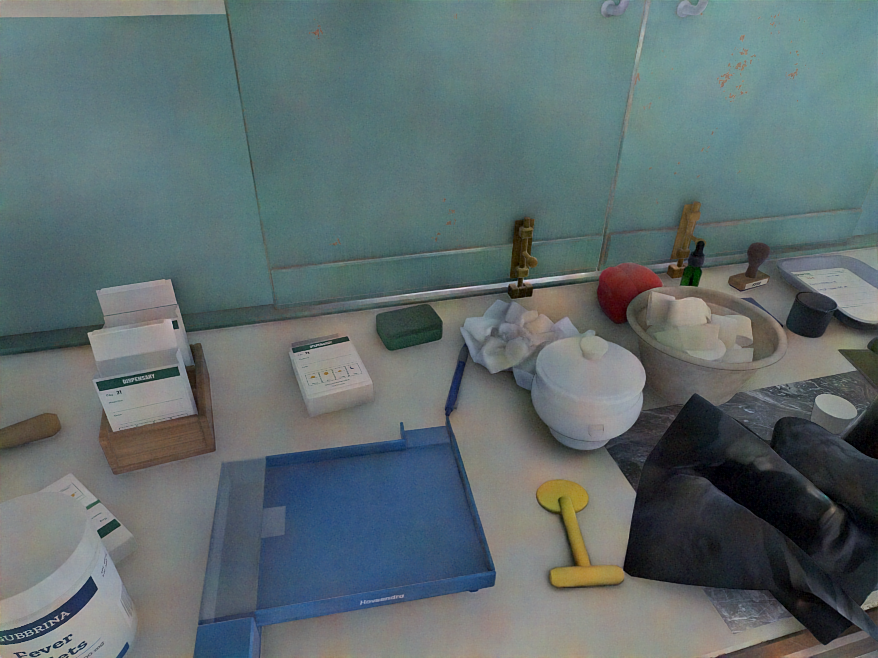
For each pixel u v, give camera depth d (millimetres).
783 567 418
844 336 757
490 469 556
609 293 752
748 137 807
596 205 803
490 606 441
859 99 821
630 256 857
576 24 662
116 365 522
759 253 824
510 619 433
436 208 742
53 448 568
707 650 416
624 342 737
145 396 519
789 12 722
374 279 766
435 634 423
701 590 455
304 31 595
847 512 487
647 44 697
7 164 620
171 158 661
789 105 796
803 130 825
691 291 692
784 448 531
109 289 561
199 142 659
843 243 974
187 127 648
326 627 425
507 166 736
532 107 703
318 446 577
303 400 634
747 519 451
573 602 445
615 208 814
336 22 598
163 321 514
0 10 549
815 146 846
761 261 831
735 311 675
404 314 734
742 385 617
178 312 595
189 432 544
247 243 739
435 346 723
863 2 740
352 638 419
